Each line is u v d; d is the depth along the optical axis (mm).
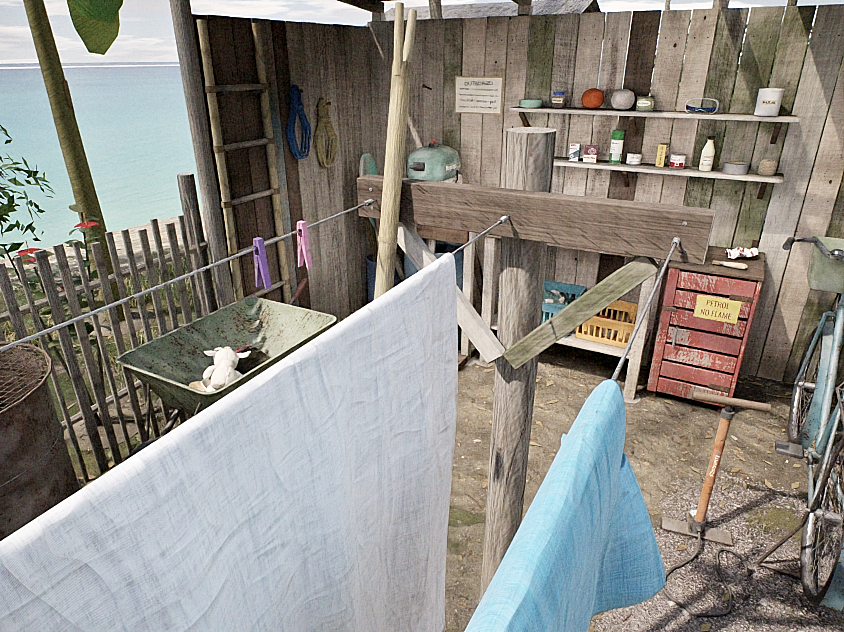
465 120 3776
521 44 3431
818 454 2376
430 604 838
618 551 488
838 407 2093
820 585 2162
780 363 3382
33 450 1766
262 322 3130
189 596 405
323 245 3890
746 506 2556
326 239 3907
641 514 497
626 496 489
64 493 1920
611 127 3358
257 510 476
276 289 3557
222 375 2563
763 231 3174
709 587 2165
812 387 2866
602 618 2049
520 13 3389
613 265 3653
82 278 2481
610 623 2030
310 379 514
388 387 637
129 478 367
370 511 655
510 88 3558
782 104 2922
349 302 4314
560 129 3503
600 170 3477
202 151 2777
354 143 3972
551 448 2947
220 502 440
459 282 3737
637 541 492
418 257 1054
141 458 378
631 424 3136
